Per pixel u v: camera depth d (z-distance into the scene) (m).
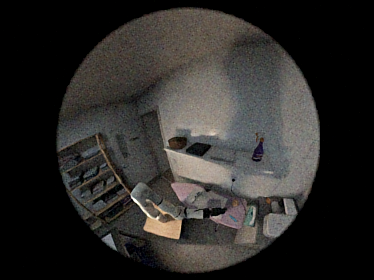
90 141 0.767
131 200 1.228
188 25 0.146
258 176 0.563
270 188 0.482
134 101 1.489
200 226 0.880
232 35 0.179
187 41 0.285
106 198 0.782
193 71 0.588
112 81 0.467
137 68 0.473
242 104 0.485
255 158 0.424
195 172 1.125
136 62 0.385
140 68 0.492
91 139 0.785
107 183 0.863
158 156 2.343
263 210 0.399
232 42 0.245
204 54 0.445
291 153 0.299
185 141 0.856
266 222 0.236
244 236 0.345
